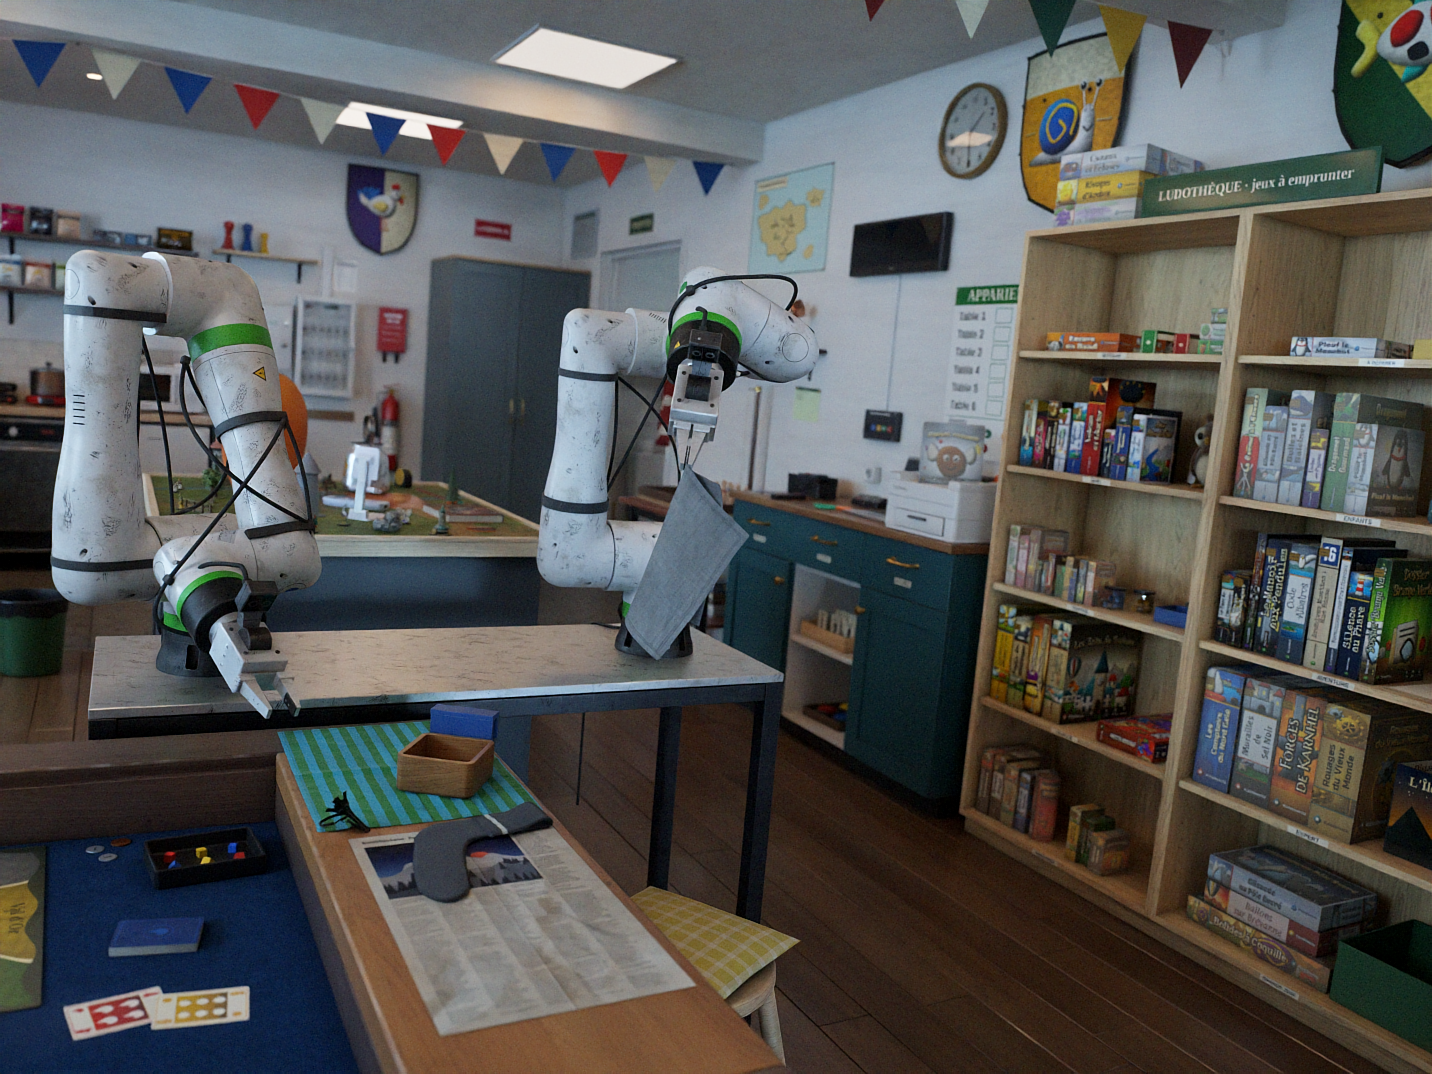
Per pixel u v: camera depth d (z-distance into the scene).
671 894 1.843
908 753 3.635
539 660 2.057
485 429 7.158
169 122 6.479
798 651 4.334
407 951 1.058
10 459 5.941
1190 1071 2.282
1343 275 2.802
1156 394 3.314
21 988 1.093
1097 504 3.509
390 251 7.231
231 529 1.791
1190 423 3.207
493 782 1.516
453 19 4.144
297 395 3.187
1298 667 2.516
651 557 1.469
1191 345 3.206
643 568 2.120
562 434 2.046
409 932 1.094
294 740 1.611
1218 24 3.016
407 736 1.672
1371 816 2.452
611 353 2.014
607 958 1.079
